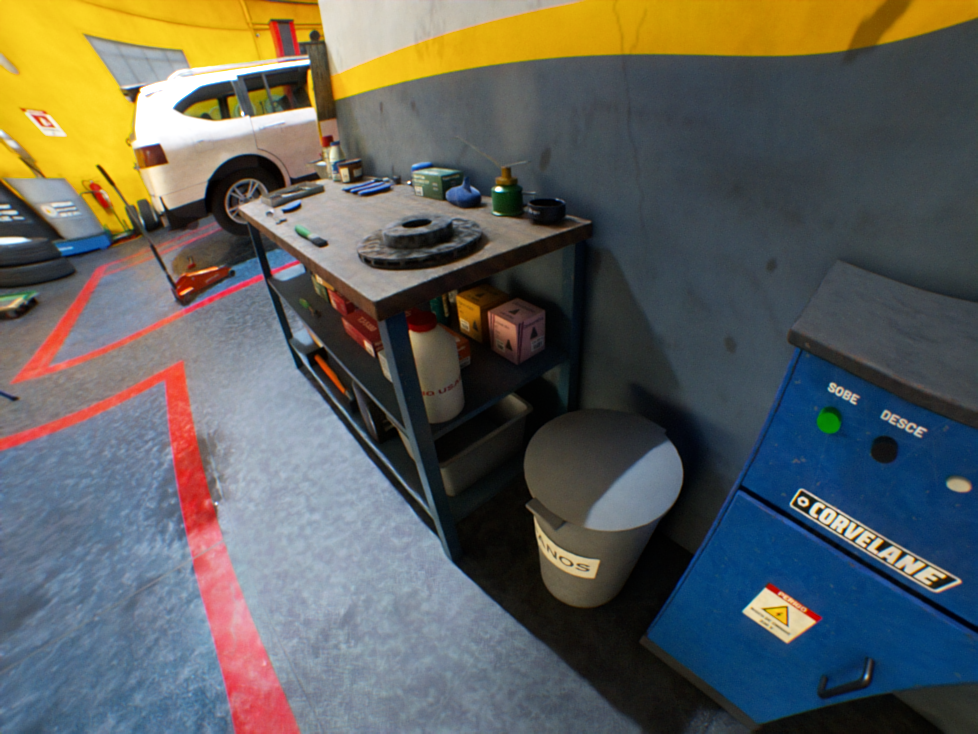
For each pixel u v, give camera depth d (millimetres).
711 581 637
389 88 1233
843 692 447
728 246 695
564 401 1220
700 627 717
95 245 5380
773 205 592
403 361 735
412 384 773
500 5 761
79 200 5186
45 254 4013
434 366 823
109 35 5036
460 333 1216
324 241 863
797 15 430
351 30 1228
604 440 864
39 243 3969
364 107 1410
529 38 763
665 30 561
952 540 323
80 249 5272
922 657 384
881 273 499
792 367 404
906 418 317
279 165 3415
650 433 885
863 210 482
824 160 492
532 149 934
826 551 434
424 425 843
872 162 445
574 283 980
